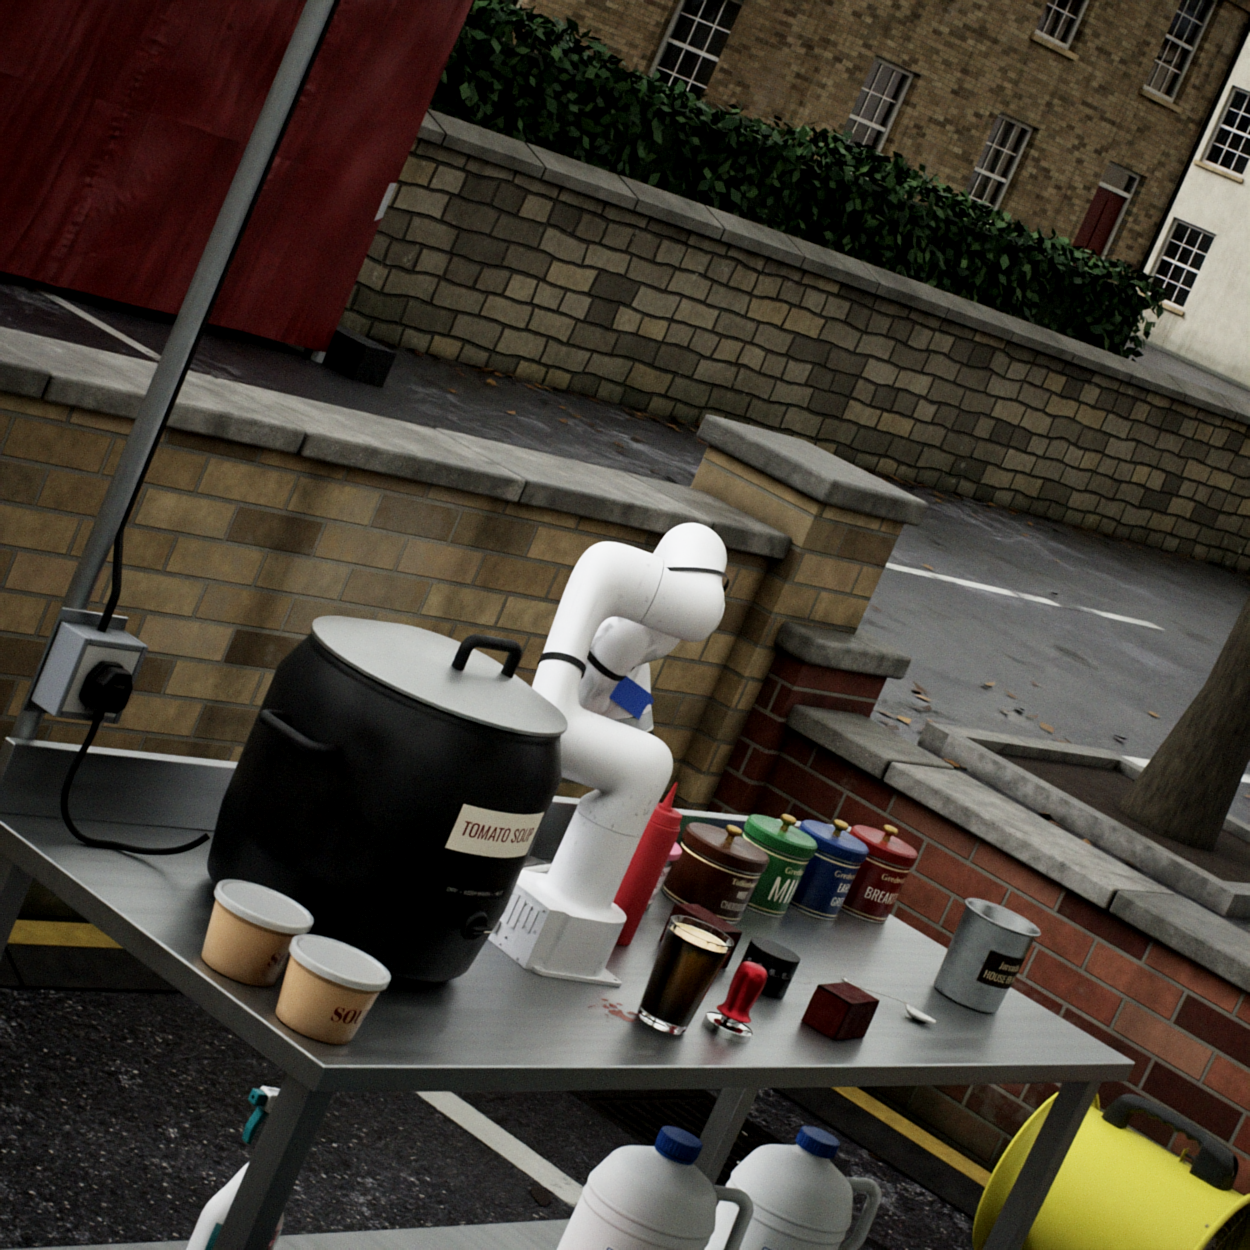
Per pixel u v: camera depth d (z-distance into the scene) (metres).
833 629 7.045
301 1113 3.088
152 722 5.727
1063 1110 4.306
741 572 6.812
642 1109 6.139
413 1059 3.166
